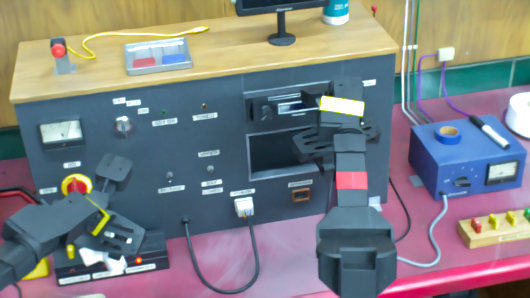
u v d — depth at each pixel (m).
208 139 1.399
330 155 1.224
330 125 1.080
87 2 1.602
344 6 1.451
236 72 1.331
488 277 1.393
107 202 1.086
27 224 0.941
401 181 1.640
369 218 0.971
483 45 1.870
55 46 1.271
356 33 1.433
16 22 1.593
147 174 1.412
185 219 1.476
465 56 1.876
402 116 1.875
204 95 1.347
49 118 1.308
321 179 1.505
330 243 0.926
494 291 1.831
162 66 1.322
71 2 1.594
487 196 1.581
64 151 1.349
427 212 1.544
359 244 0.932
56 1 1.587
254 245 1.416
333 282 0.915
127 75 1.323
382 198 1.565
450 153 1.557
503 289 1.779
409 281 1.374
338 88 1.132
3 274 0.881
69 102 1.299
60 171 1.369
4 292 1.395
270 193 1.497
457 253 1.433
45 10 1.592
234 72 1.331
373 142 1.247
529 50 1.907
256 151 1.554
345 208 0.984
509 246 1.444
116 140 1.359
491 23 1.841
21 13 1.585
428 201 1.575
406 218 1.530
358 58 1.373
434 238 1.474
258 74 1.347
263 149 1.559
